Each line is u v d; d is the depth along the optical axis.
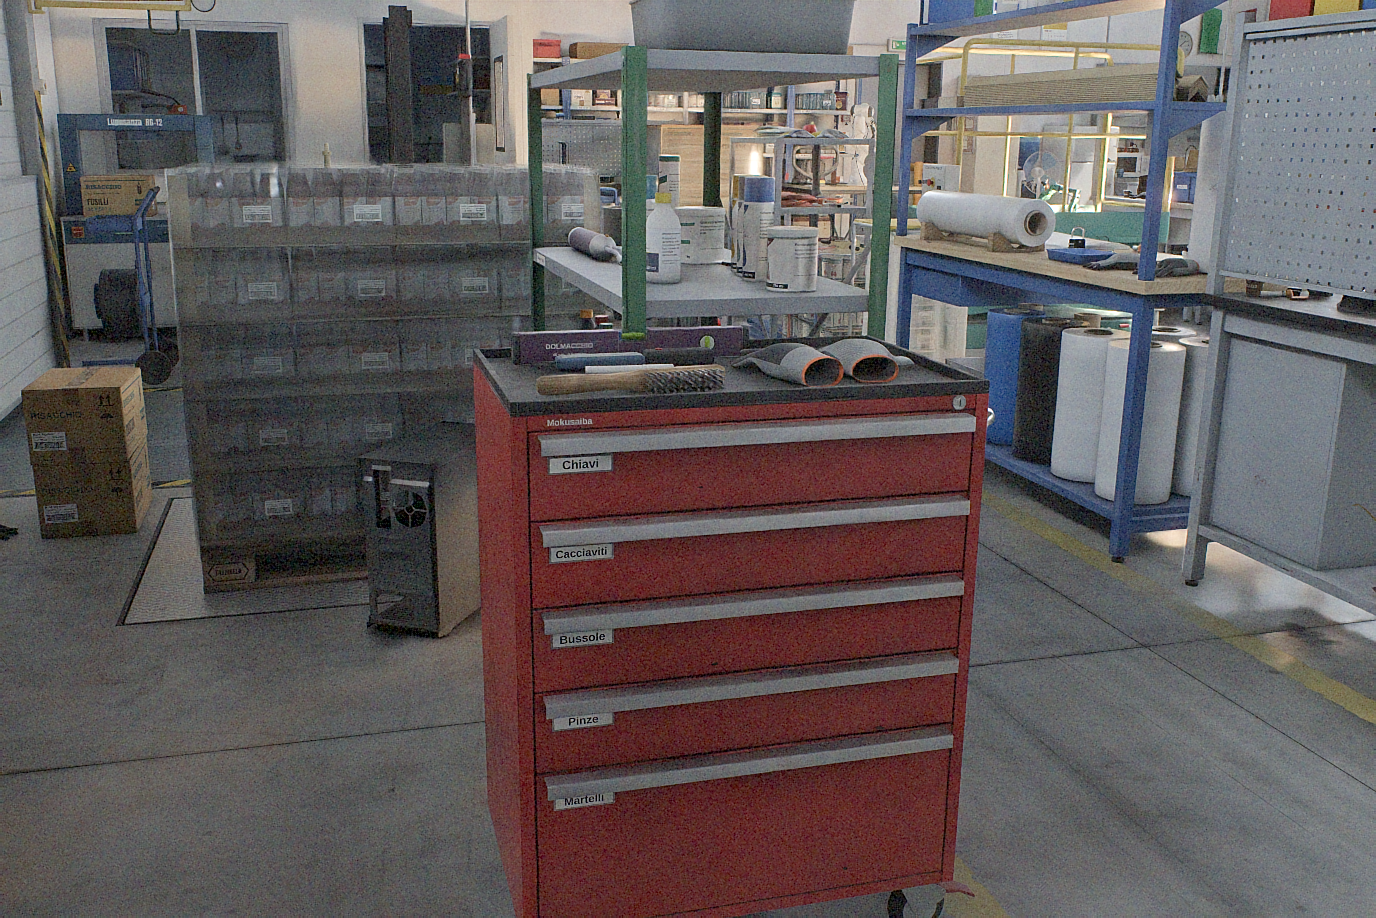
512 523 1.708
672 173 3.028
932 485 1.865
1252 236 3.433
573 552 1.734
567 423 1.689
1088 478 4.294
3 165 6.100
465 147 6.983
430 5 8.481
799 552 1.832
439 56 11.849
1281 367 3.405
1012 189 13.253
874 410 1.809
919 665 1.902
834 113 12.396
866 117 11.409
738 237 2.610
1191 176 9.209
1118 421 4.021
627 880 1.890
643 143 2.148
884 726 1.947
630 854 1.880
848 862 1.992
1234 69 3.439
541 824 1.827
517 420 1.669
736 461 1.770
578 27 12.129
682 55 2.134
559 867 1.852
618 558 1.757
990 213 4.671
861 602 1.847
